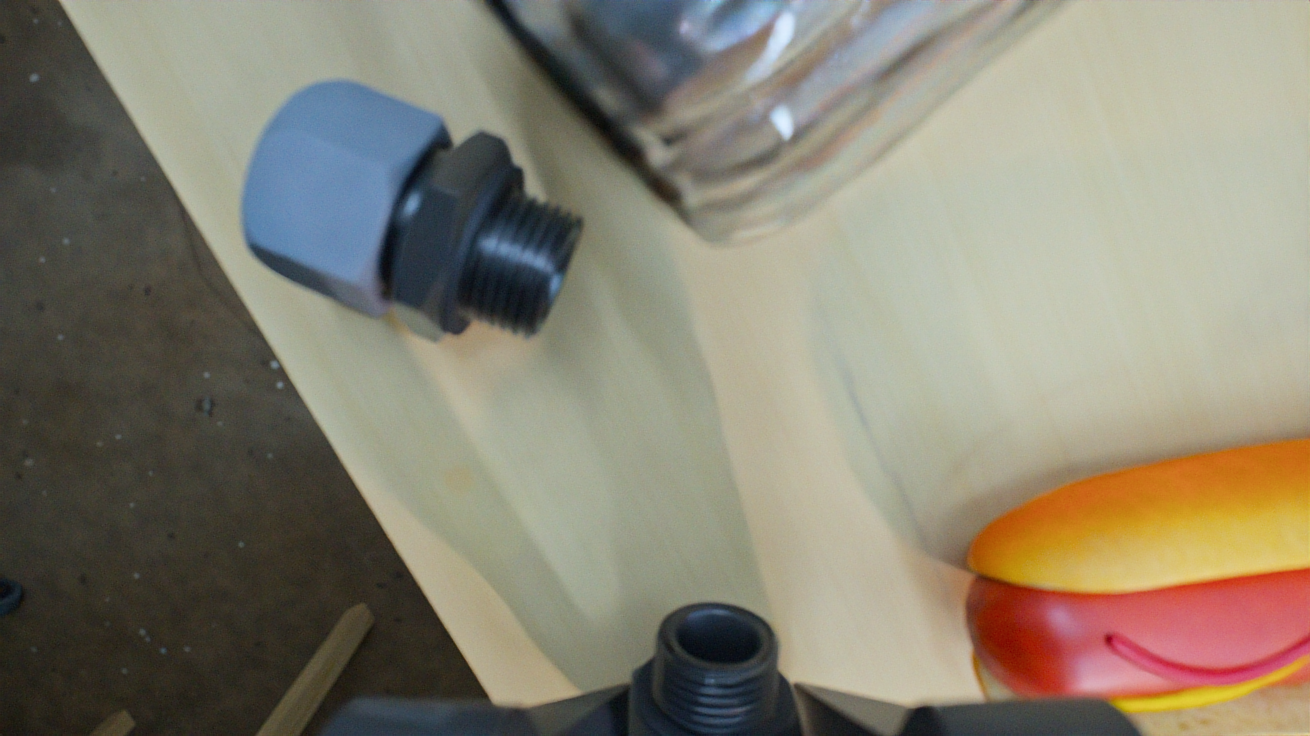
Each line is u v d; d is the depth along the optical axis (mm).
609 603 143
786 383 131
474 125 123
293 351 134
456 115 123
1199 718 113
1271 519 104
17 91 1160
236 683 1409
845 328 128
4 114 1169
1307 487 106
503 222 103
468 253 101
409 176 102
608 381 133
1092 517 110
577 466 137
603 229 126
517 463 137
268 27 121
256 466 1296
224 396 1267
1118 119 118
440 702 83
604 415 134
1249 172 119
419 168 104
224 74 123
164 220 1198
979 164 121
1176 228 122
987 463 133
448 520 141
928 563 138
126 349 1255
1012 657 112
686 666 118
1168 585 108
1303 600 105
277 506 1313
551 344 132
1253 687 107
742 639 130
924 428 132
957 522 136
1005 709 76
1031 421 131
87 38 123
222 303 1227
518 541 141
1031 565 110
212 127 125
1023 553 112
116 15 122
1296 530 103
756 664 122
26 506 1338
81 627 1396
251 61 122
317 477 1295
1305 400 127
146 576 1361
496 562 142
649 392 133
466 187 99
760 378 131
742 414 133
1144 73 116
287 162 98
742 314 129
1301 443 115
